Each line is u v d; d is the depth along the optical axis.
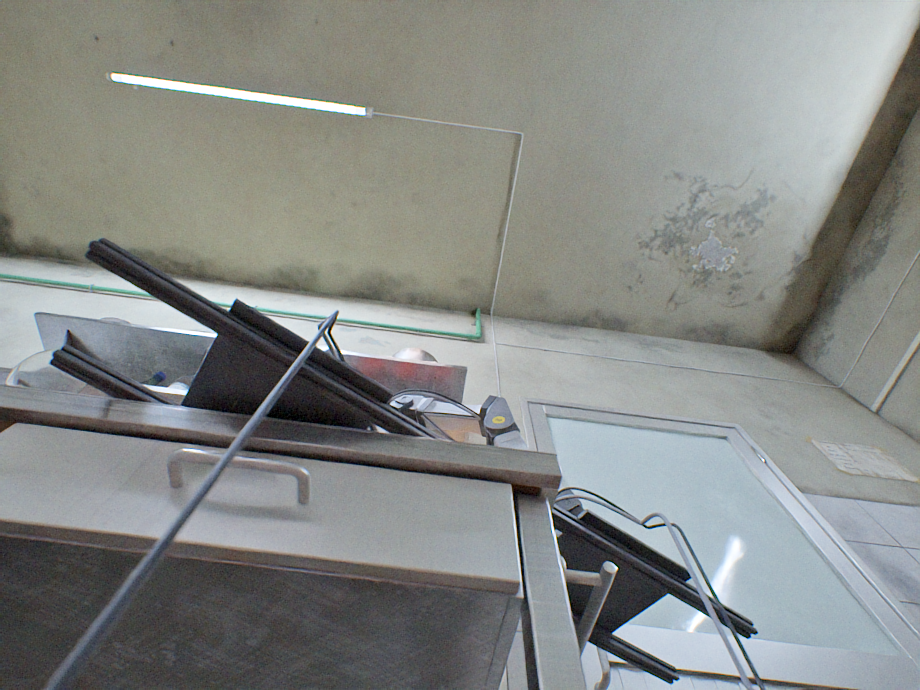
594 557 0.638
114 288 2.284
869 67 2.092
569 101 2.197
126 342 1.510
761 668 0.991
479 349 2.252
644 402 1.978
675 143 2.258
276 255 2.586
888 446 1.897
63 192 2.479
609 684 0.894
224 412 0.528
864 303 2.297
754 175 2.308
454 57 2.137
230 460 0.267
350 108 2.190
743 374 2.352
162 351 1.520
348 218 2.480
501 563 0.406
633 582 0.657
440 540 0.421
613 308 2.645
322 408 0.547
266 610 0.419
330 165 2.365
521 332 2.513
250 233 2.537
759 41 2.065
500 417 0.988
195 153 2.366
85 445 0.473
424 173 2.364
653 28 2.059
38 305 2.090
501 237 2.492
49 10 2.119
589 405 1.889
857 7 1.998
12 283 2.267
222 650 0.449
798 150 2.251
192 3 2.085
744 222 2.408
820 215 2.379
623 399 1.979
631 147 2.274
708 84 2.145
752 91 2.150
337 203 2.448
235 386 0.538
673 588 0.635
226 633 0.437
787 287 2.550
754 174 2.306
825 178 2.301
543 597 0.400
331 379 0.512
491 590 0.399
